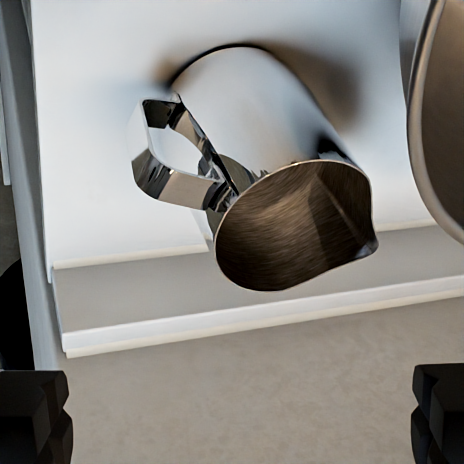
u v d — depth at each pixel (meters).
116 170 0.399
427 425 0.104
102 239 0.432
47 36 0.331
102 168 0.395
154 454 0.362
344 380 0.417
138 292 0.426
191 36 0.355
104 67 0.352
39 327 0.562
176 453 0.364
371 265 0.476
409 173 0.479
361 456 0.378
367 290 0.457
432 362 0.438
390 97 0.426
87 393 0.385
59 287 0.421
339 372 0.422
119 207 0.419
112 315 0.409
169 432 0.373
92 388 0.388
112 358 0.407
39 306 0.506
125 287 0.428
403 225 0.515
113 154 0.390
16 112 0.598
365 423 0.395
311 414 0.395
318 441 0.382
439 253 0.497
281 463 0.368
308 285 0.452
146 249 0.450
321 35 0.379
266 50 0.375
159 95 0.373
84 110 0.365
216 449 0.369
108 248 0.439
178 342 0.423
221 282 0.443
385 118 0.437
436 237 0.511
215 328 0.432
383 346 0.443
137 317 0.410
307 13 0.367
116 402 0.383
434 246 0.502
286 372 0.416
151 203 0.424
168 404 0.387
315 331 0.445
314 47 0.383
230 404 0.393
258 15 0.359
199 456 0.365
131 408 0.382
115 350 0.411
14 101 0.612
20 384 0.102
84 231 0.423
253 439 0.377
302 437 0.382
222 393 0.398
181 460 0.361
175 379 0.401
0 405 0.096
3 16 0.739
